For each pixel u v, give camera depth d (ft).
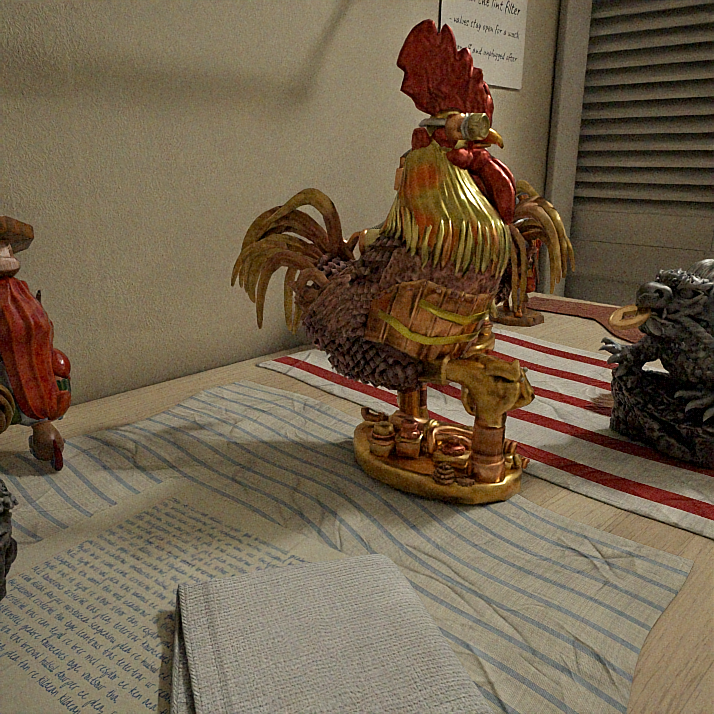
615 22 3.452
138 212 1.975
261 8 2.120
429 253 1.255
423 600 1.089
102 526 1.305
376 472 1.460
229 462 1.576
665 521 1.317
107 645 0.990
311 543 1.247
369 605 1.030
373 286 1.340
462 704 0.840
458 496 1.366
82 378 1.963
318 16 2.286
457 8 2.767
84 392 1.977
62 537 1.268
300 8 2.226
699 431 1.499
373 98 2.553
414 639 0.954
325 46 2.335
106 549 1.229
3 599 1.092
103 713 0.870
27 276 1.790
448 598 1.094
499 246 1.280
